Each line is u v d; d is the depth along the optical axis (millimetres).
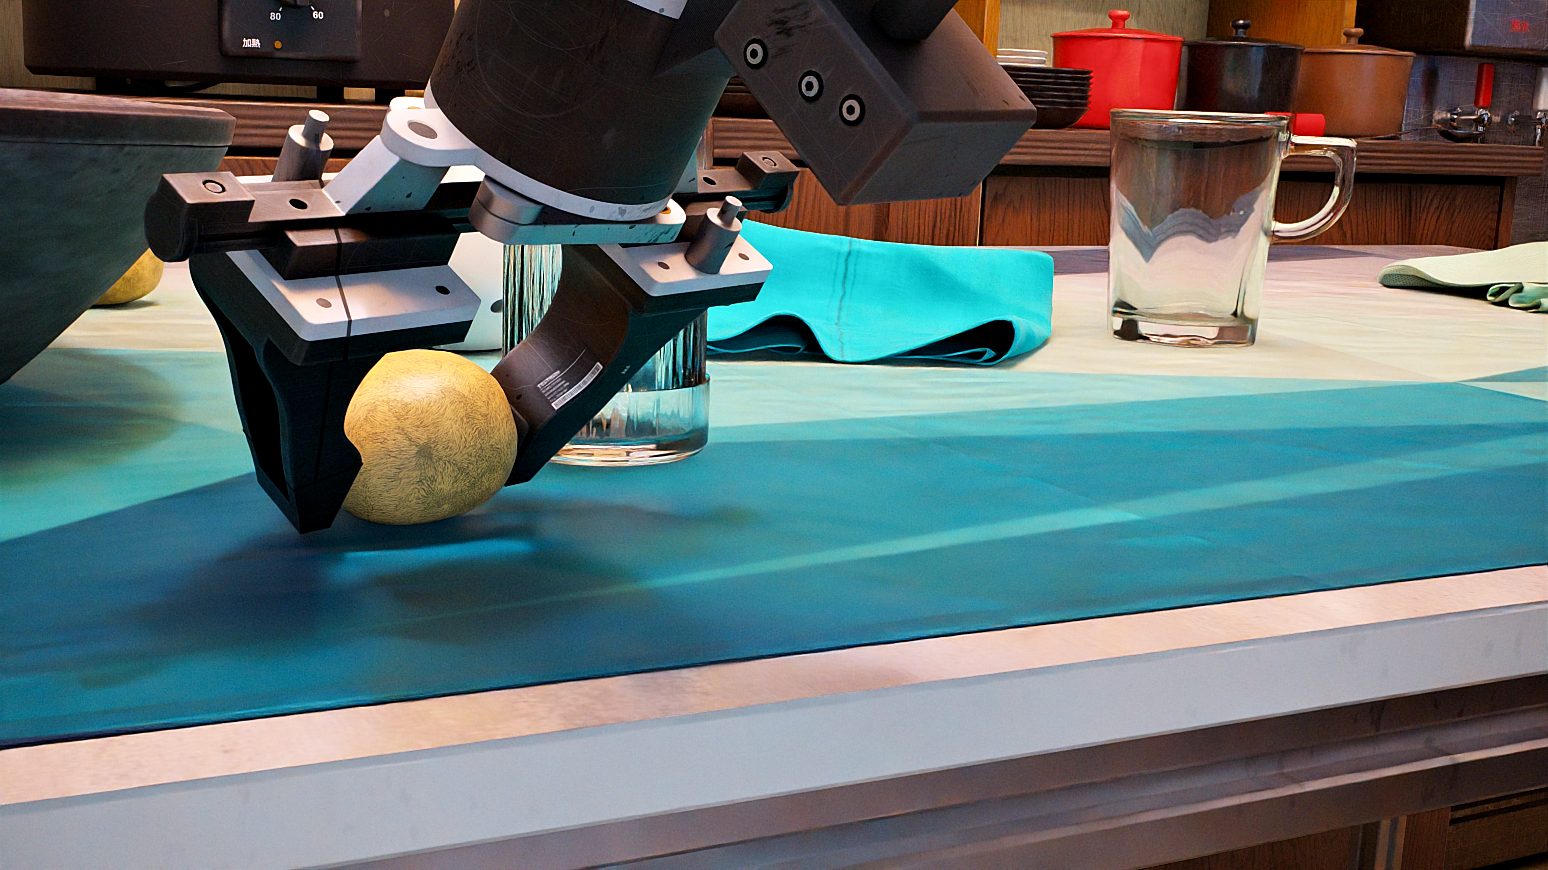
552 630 335
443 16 1363
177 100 1139
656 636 334
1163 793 372
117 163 452
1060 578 387
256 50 1229
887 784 329
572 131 336
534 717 290
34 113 420
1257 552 417
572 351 427
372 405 391
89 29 1242
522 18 329
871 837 339
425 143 334
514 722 288
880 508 447
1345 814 387
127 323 722
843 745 311
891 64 292
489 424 402
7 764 262
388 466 388
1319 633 360
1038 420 583
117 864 256
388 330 334
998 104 307
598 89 332
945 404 607
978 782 339
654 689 306
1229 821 372
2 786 254
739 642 332
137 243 511
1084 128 1654
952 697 320
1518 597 390
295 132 344
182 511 415
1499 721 416
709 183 422
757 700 303
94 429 506
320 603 346
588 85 331
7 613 332
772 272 787
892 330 764
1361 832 1599
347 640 324
